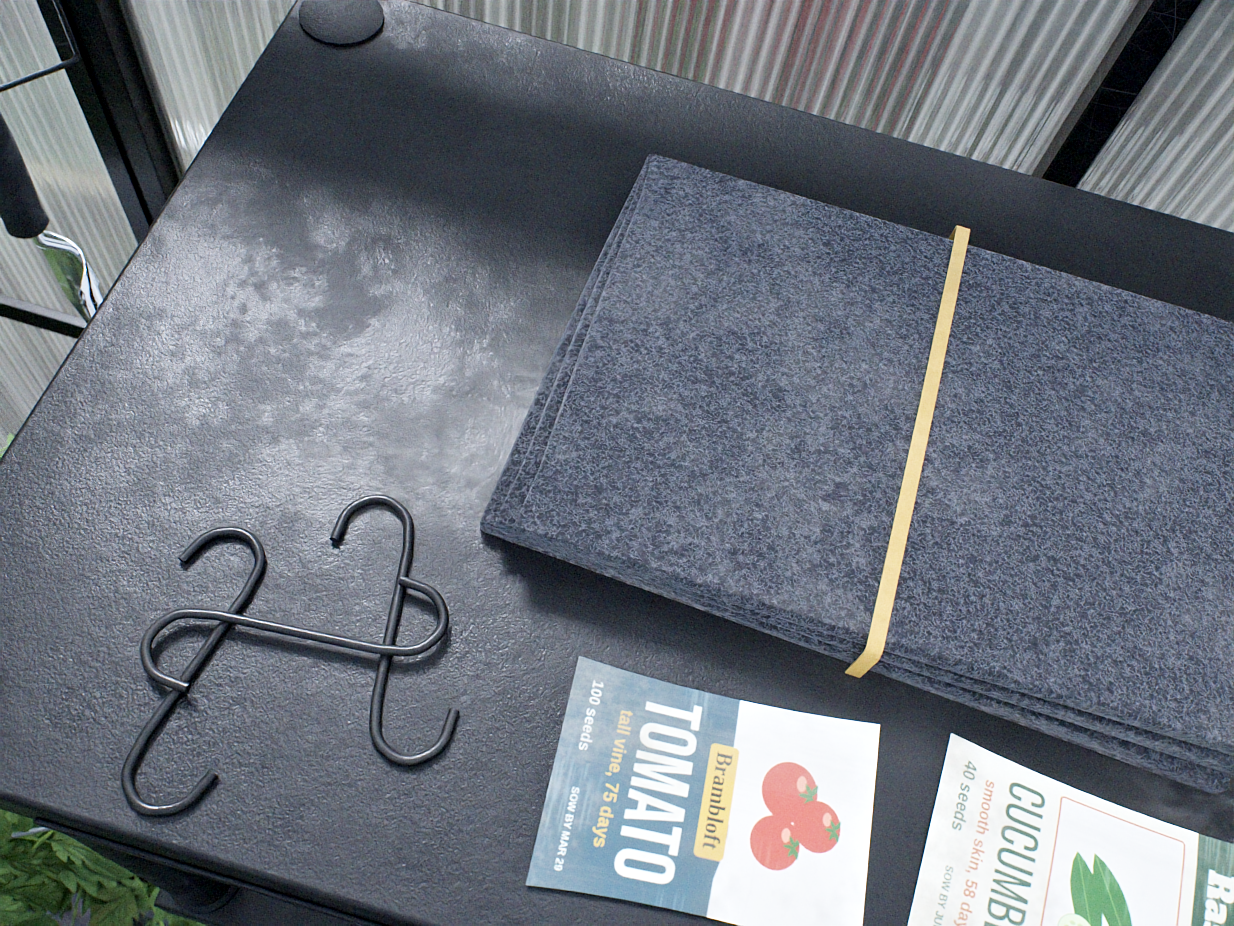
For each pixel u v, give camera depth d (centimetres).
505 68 56.6
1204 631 42.6
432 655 41.7
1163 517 44.8
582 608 43.2
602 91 56.5
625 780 39.9
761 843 39.4
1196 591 43.4
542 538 41.7
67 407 44.9
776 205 50.5
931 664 41.3
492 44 57.3
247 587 41.8
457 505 44.7
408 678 41.2
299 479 44.5
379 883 37.8
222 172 51.4
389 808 38.9
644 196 49.8
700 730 41.1
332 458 45.1
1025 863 40.1
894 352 47.3
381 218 51.2
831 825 40.0
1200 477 45.9
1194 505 45.2
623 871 38.5
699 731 41.1
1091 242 55.3
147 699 39.8
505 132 54.5
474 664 41.7
